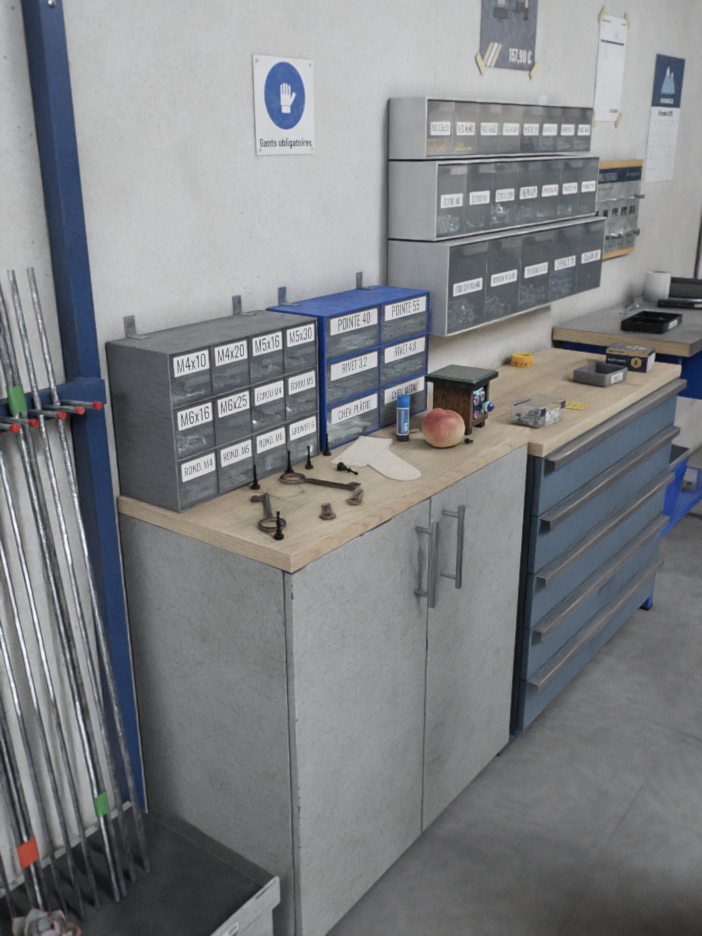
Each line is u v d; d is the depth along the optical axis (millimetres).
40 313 1269
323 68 1776
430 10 2015
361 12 1832
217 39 1550
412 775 1816
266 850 1594
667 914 1805
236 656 1491
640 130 3109
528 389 2376
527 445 1932
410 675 1722
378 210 2013
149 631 1626
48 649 1528
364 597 1533
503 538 1931
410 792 1824
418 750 1815
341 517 1476
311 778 1516
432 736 1853
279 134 1712
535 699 2226
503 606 2005
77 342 1395
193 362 1449
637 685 2562
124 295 1504
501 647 2043
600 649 2745
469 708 1971
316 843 1572
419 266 2024
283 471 1684
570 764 2241
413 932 1769
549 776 2199
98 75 1380
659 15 3037
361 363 1817
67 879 1507
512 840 1999
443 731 1890
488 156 2149
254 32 1614
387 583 1584
